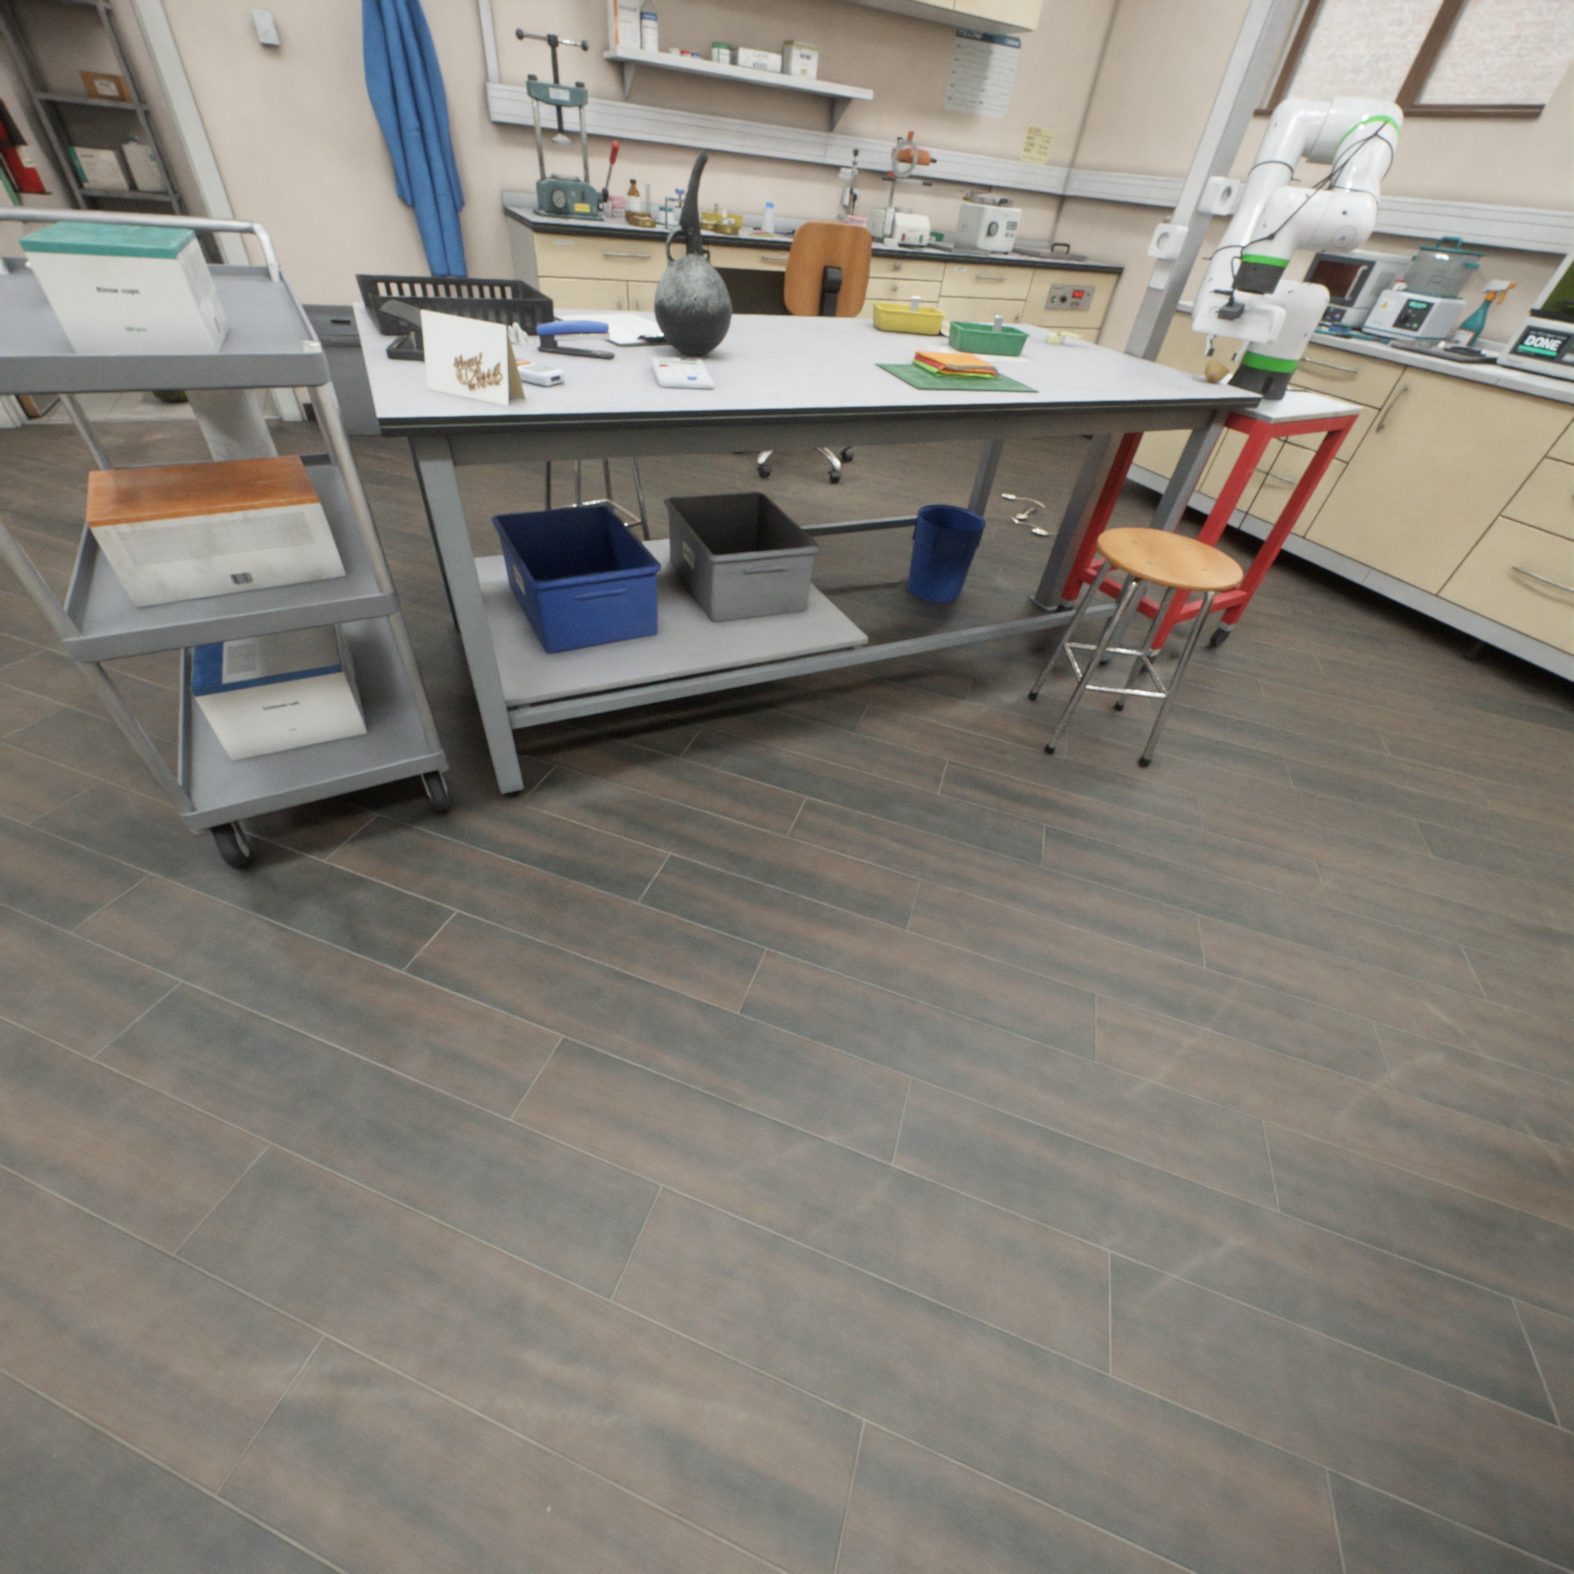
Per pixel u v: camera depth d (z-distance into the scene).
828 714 1.934
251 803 1.273
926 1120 1.124
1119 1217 1.043
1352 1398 0.907
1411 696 2.323
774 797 1.661
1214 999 1.349
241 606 1.141
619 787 1.637
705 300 1.367
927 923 1.422
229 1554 0.722
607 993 1.238
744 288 3.728
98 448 1.406
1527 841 1.805
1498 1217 1.094
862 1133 1.099
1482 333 2.765
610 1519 0.766
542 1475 0.786
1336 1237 1.050
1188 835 1.698
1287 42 3.326
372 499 2.722
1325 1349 0.944
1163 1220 1.045
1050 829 1.668
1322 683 2.332
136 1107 1.029
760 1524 0.774
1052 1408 0.871
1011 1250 0.997
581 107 2.810
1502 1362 0.952
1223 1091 1.209
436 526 1.149
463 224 3.133
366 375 3.103
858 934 1.385
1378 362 2.581
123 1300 0.865
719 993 1.259
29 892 1.281
